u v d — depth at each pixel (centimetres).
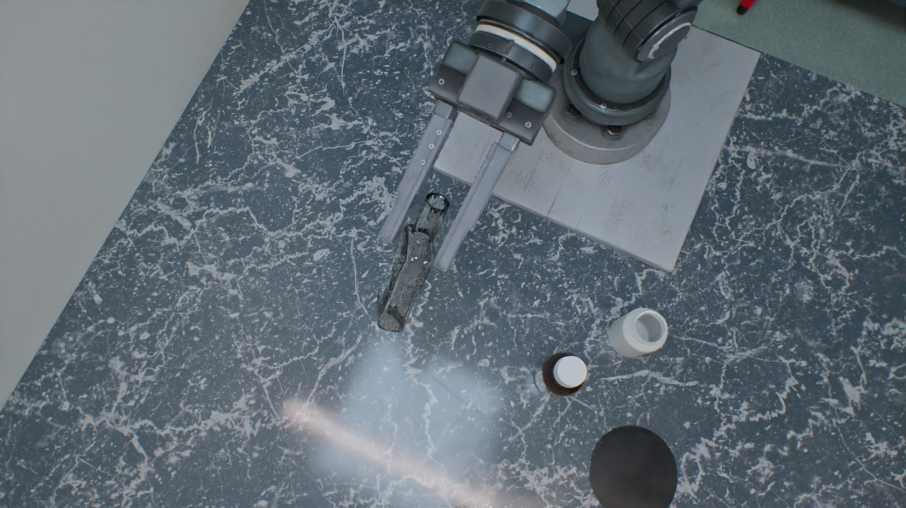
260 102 86.5
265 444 76.8
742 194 83.3
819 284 80.7
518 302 80.4
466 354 79.0
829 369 78.4
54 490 75.9
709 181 83.7
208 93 86.9
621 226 81.0
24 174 65.5
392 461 76.3
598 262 81.4
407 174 49.2
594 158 81.0
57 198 71.3
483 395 77.9
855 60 171.6
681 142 83.4
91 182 75.3
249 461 76.4
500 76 44.7
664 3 60.8
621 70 68.2
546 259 81.6
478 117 48.5
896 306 80.0
